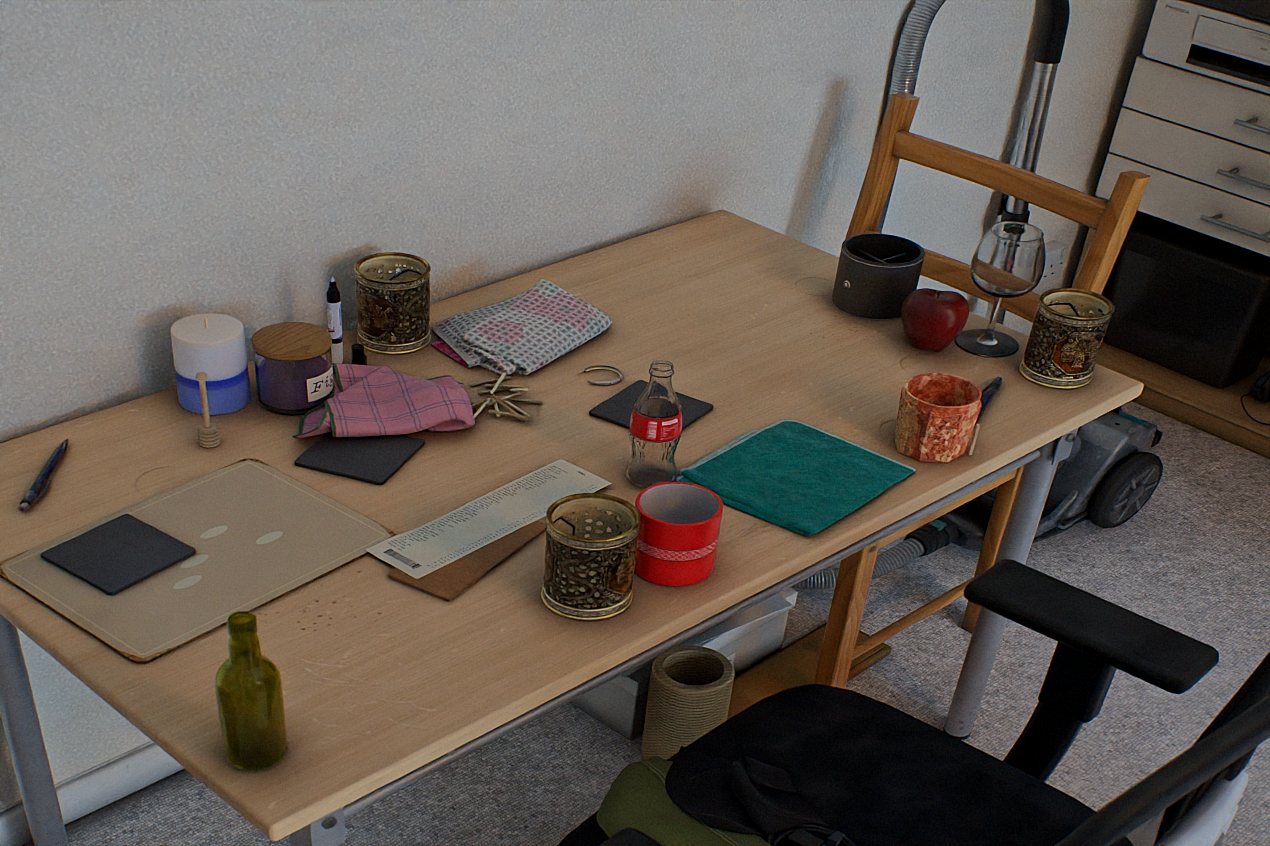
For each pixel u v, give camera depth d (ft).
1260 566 9.607
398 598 5.358
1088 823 3.755
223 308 6.424
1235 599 9.324
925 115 8.906
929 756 6.091
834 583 9.070
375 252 6.793
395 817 7.550
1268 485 10.346
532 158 7.097
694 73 7.484
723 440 6.277
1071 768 8.084
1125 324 11.105
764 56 7.744
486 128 6.821
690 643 8.015
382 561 5.518
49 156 5.563
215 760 4.693
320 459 5.977
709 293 7.287
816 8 7.802
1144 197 10.236
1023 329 11.098
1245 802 7.956
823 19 7.882
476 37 6.515
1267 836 7.773
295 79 6.053
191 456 5.976
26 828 7.242
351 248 6.693
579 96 7.078
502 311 6.763
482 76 6.649
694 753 6.009
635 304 7.160
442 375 6.560
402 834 7.465
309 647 5.129
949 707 8.409
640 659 5.683
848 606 7.675
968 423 6.150
